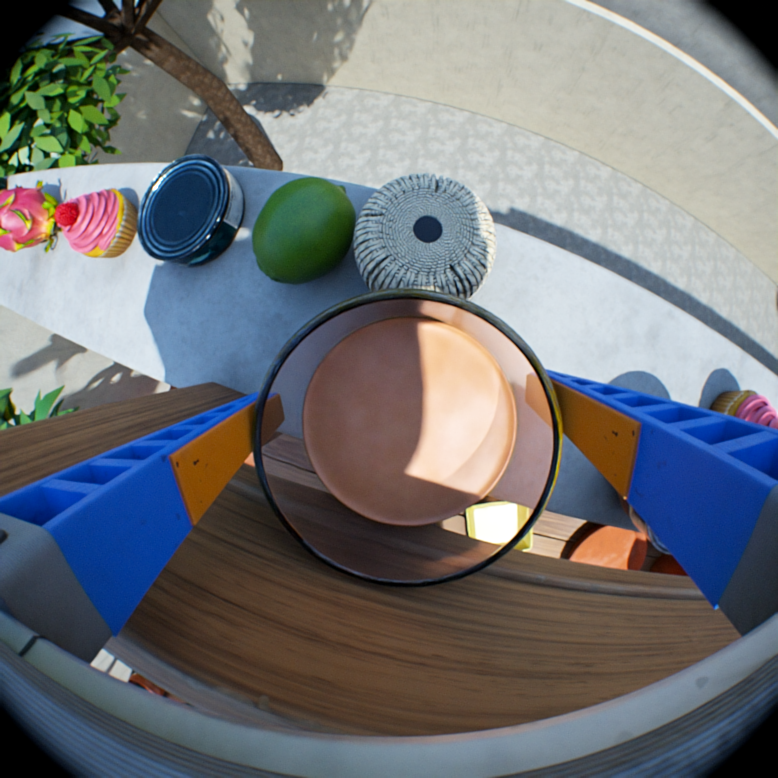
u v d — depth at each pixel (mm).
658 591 120
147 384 1058
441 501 127
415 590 104
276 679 57
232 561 90
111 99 789
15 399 516
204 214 204
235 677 53
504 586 117
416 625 87
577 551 445
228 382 248
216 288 240
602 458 67
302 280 198
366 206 157
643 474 53
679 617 103
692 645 82
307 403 126
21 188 187
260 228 175
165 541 54
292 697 53
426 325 119
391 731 51
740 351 210
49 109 575
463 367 120
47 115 565
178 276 241
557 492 239
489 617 97
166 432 74
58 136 660
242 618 71
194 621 63
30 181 242
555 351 226
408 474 127
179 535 58
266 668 59
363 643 76
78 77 644
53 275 253
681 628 95
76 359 704
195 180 201
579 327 223
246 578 85
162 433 73
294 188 168
